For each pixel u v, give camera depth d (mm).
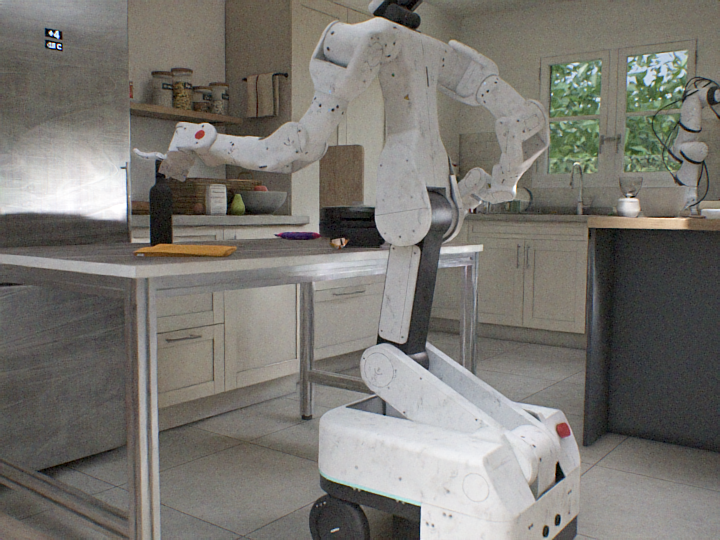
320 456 1896
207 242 2574
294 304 3532
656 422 2921
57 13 2367
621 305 2974
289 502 2282
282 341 3478
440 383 1853
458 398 1817
